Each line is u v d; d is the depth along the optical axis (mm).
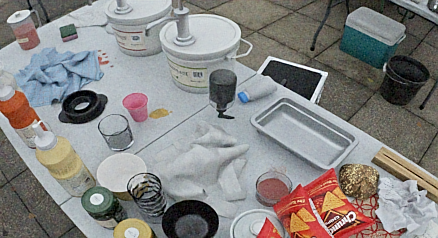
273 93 1068
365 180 815
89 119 983
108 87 1084
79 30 1318
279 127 976
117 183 841
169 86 1086
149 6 1080
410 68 2009
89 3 941
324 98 2059
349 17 2135
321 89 1515
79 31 1313
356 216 651
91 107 1009
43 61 1130
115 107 1025
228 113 1011
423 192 788
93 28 1323
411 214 764
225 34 965
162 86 1086
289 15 2697
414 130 1894
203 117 1000
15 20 1111
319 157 907
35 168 871
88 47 1234
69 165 709
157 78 1111
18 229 1448
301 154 838
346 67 2264
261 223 684
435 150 1792
